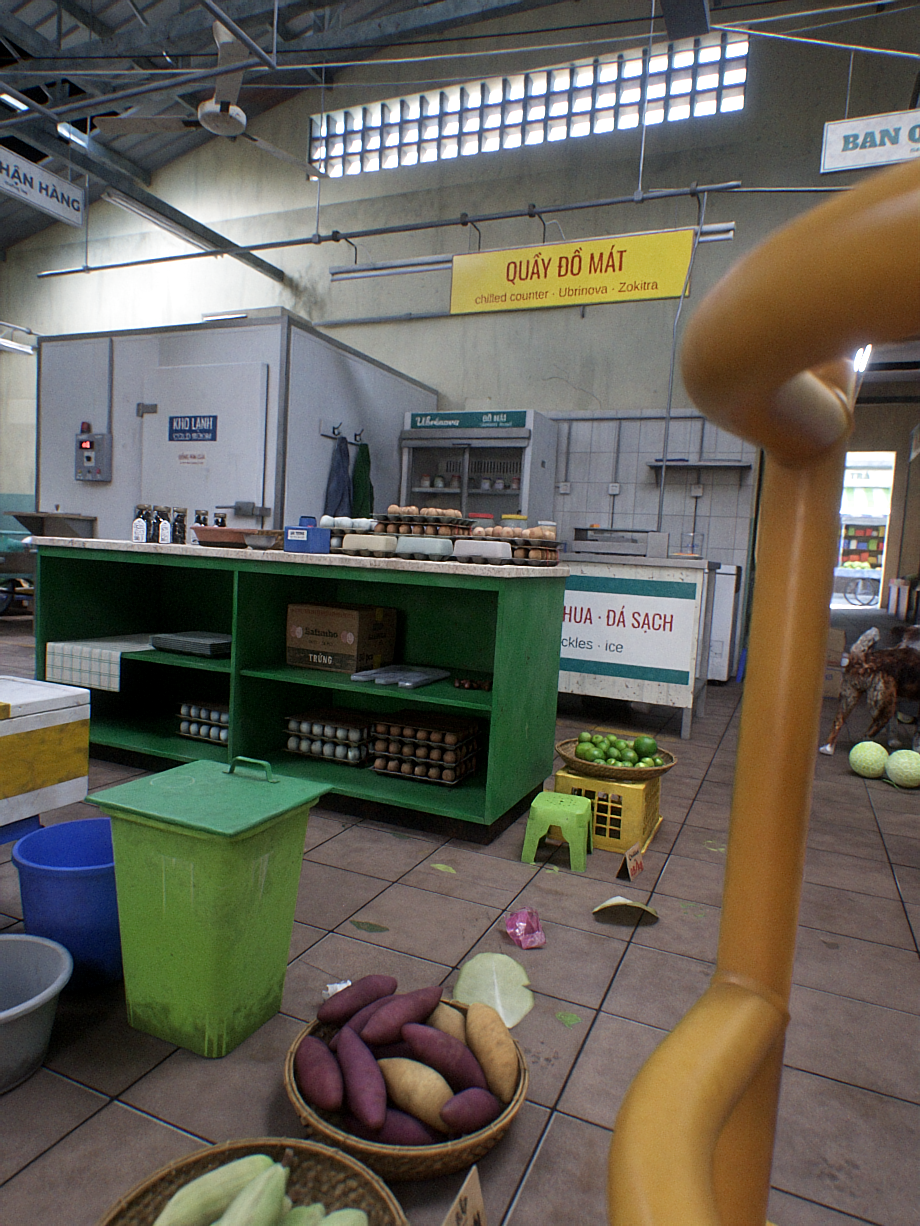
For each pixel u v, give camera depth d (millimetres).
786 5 5781
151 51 4158
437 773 2509
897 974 1680
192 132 7824
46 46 4543
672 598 3805
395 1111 1107
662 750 2533
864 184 370
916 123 3746
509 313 6778
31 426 9273
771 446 729
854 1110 1245
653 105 6279
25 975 1332
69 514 5888
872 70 5578
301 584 2876
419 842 2280
